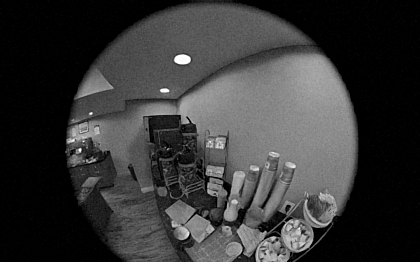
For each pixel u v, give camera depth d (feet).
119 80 1.384
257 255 0.539
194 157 2.277
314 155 0.823
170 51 1.117
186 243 0.824
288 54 0.654
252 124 1.745
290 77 0.863
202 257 0.725
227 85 2.036
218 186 2.369
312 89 0.629
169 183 2.691
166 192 2.318
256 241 0.810
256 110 1.604
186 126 2.642
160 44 0.804
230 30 0.631
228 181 2.607
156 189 2.432
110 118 4.576
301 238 0.340
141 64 1.216
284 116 1.185
